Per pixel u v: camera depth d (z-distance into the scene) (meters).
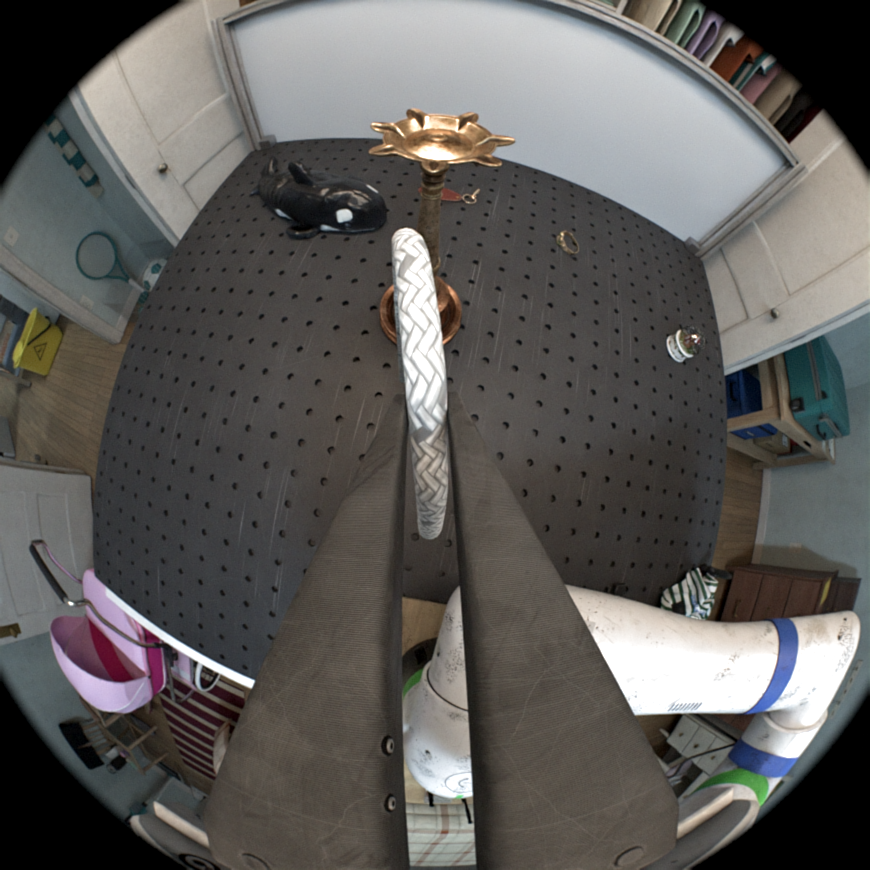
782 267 0.385
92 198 0.493
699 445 0.547
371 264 0.533
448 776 0.184
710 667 0.133
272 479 0.463
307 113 0.490
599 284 0.576
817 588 0.532
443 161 0.179
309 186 0.451
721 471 0.546
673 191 0.507
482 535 0.057
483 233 0.567
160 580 0.405
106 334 1.057
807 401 0.575
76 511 0.875
